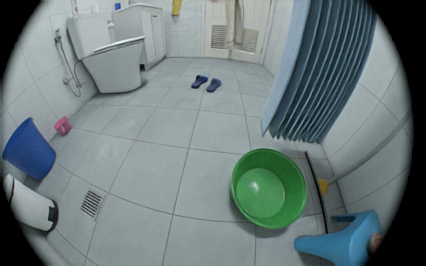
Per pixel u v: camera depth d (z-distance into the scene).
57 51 0.429
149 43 1.190
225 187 0.443
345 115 0.409
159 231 0.316
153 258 0.247
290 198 0.364
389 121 0.147
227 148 0.575
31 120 0.267
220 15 1.292
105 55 0.640
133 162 0.497
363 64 0.152
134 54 0.750
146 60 1.254
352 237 0.101
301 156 0.539
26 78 0.239
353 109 0.353
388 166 0.134
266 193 0.416
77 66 0.677
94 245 0.223
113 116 0.722
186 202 0.398
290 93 0.301
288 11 0.797
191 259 0.258
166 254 0.263
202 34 1.525
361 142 0.299
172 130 0.646
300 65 0.241
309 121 0.343
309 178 0.447
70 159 0.454
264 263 0.235
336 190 0.378
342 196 0.347
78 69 0.698
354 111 0.347
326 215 0.295
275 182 0.446
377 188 0.164
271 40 1.353
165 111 0.760
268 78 1.302
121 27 0.930
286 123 0.357
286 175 0.425
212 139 0.611
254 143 0.600
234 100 0.876
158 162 0.508
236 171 0.406
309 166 0.493
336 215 0.282
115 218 0.319
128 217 0.332
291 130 0.364
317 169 0.476
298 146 0.587
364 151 0.276
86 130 0.619
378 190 0.156
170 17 1.350
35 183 0.279
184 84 1.041
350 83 0.205
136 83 0.973
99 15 0.560
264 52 1.587
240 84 1.089
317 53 0.194
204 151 0.560
